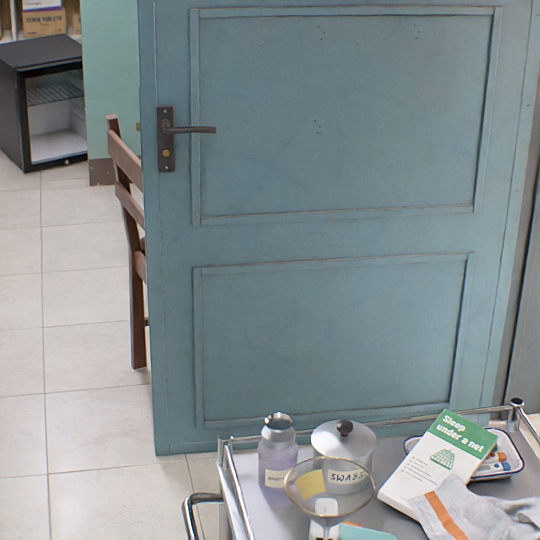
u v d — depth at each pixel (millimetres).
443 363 2969
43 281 3873
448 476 1519
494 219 2768
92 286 3848
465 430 1620
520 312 2971
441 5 2462
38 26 6282
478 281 2854
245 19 2406
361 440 1538
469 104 2598
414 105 2576
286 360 2878
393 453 1648
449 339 2932
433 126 2611
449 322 2904
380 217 2712
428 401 3026
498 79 2577
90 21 4300
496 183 2717
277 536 1473
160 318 2750
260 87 2492
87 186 4653
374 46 2487
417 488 1527
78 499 2798
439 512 1492
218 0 2375
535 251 2881
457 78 2559
